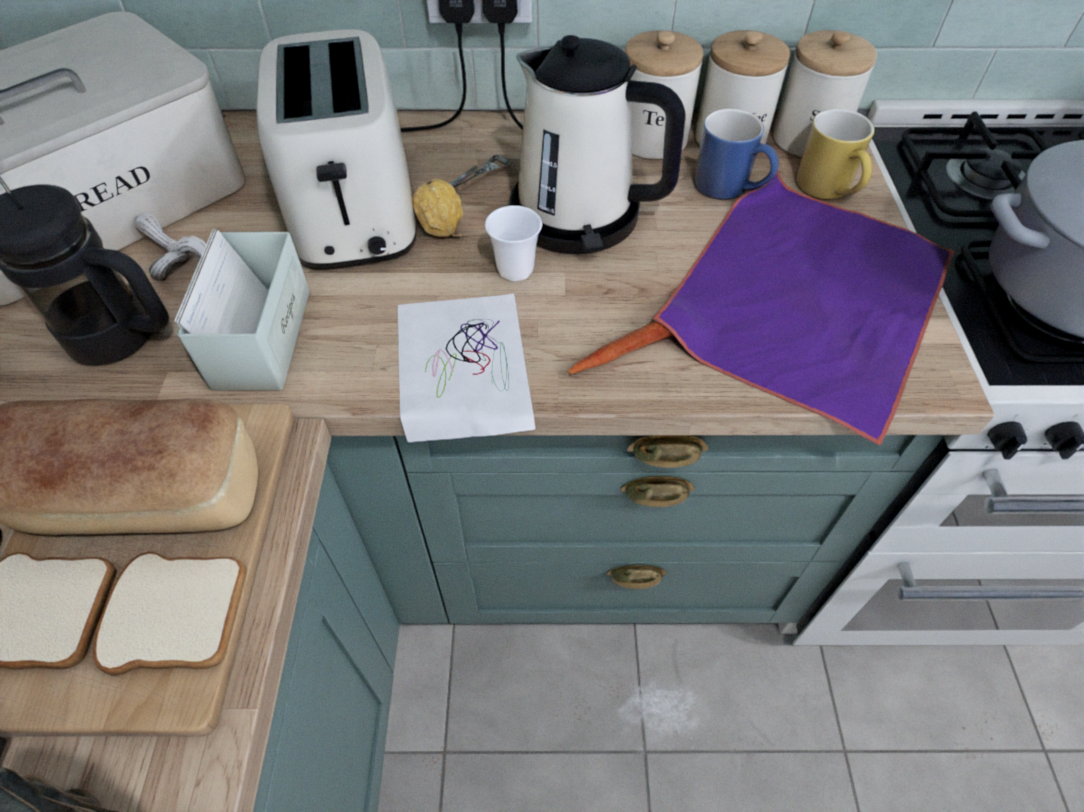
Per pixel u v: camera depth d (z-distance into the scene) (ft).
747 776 4.643
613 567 4.037
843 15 3.474
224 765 1.959
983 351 2.888
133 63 3.078
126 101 2.910
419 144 3.687
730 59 3.276
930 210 3.417
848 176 3.317
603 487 3.333
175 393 2.724
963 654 5.110
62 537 2.294
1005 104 3.778
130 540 2.288
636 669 5.050
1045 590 3.729
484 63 3.659
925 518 3.443
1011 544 3.668
